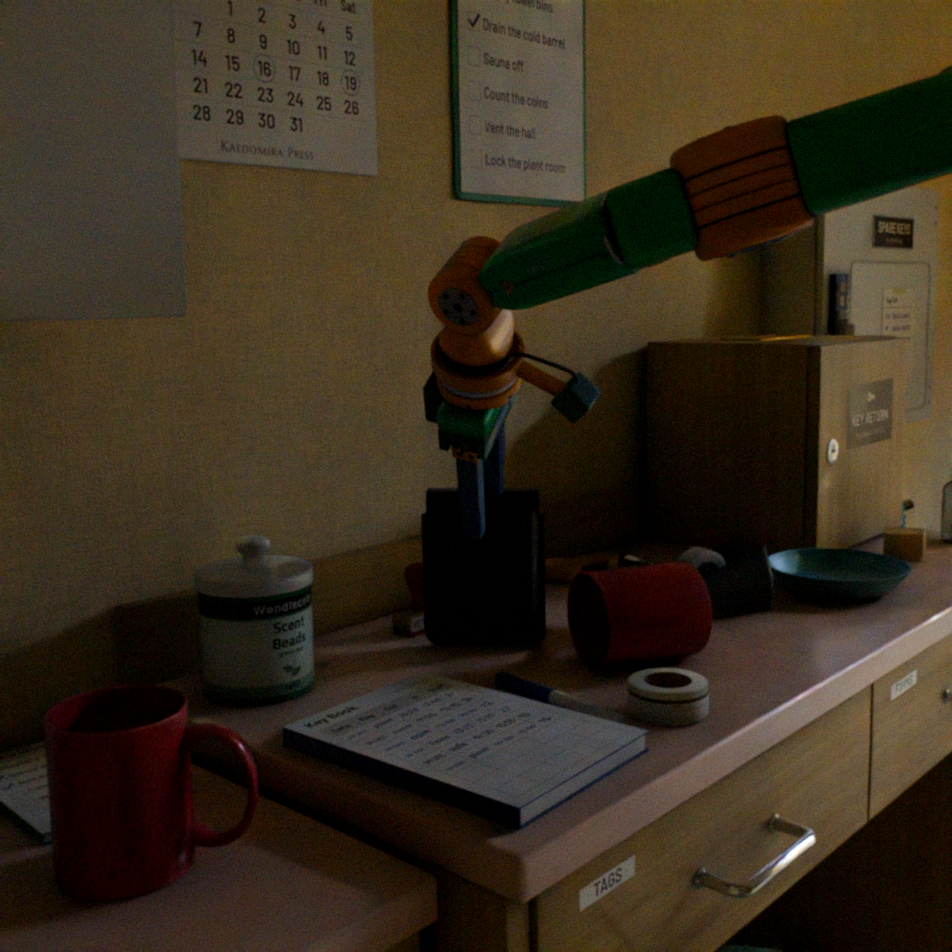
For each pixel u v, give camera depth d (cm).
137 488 91.8
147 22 66.8
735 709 85.0
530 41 122.6
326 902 62.7
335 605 106.6
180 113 91.6
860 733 99.9
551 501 132.5
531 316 127.1
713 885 79.2
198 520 96.4
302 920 60.9
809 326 160.7
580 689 90.0
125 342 90.0
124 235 66.8
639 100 139.3
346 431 108.0
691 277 151.3
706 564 110.3
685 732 80.8
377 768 73.7
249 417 99.5
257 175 98.1
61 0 62.8
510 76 120.7
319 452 105.7
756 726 82.6
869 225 168.4
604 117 134.3
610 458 140.7
